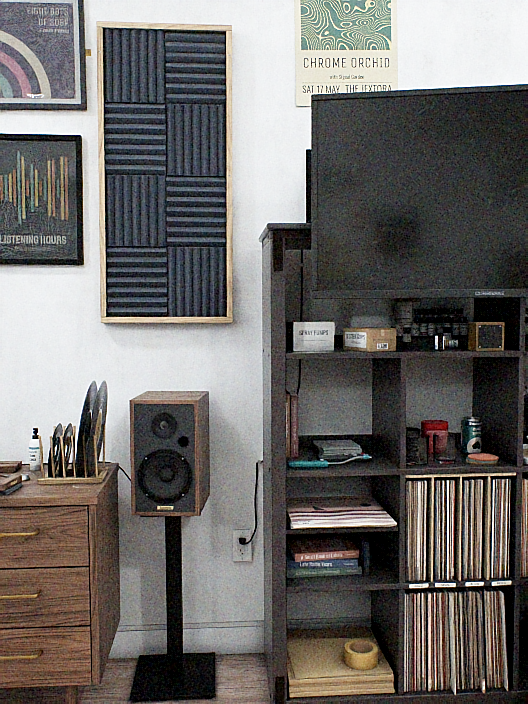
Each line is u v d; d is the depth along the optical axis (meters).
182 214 2.347
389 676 2.135
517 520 2.116
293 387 2.449
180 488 2.145
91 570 1.958
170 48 2.306
